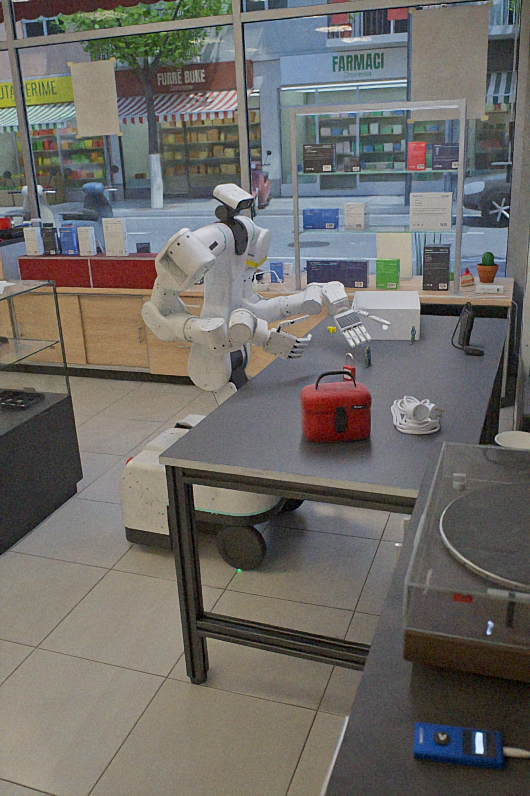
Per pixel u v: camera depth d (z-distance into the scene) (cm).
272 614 233.1
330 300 253.7
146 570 260.2
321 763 176.0
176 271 226.9
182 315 235.6
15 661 216.3
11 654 219.4
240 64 438.5
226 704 196.3
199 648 199.2
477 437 182.0
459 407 202.1
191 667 202.7
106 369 466.9
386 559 259.9
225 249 232.6
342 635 221.5
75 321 462.8
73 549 275.9
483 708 79.2
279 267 431.9
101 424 398.1
